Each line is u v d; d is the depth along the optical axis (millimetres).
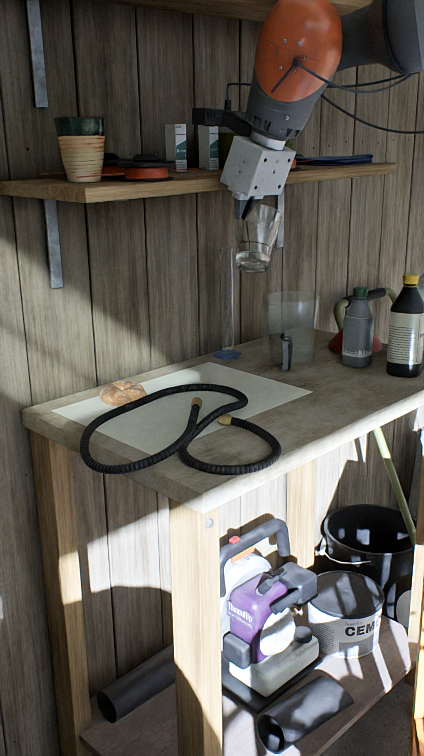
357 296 1585
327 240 1978
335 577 1928
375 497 2469
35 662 1579
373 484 2440
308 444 1238
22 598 1517
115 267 1499
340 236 2015
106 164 1293
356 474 2348
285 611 1688
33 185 1199
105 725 1634
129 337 1565
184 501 1110
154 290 1586
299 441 1246
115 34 1383
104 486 1612
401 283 2289
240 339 1821
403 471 2566
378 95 1995
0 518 1436
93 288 1472
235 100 1632
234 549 1647
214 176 1323
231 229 1711
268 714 1540
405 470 2575
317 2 1083
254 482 1156
